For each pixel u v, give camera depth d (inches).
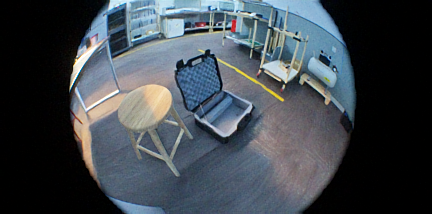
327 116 42.72
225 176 26.91
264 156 31.06
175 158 29.83
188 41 107.18
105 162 22.52
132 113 17.95
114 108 40.57
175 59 74.97
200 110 38.58
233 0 145.18
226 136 32.14
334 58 42.07
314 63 51.02
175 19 108.34
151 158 28.61
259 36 88.41
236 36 86.17
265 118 42.15
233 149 33.07
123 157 26.45
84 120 31.27
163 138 34.14
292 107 47.08
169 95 21.76
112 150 26.88
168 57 77.64
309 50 58.49
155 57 78.41
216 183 25.38
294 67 65.71
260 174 26.88
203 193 23.08
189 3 123.30
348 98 37.61
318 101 51.78
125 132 33.31
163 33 117.40
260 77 63.51
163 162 28.38
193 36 123.26
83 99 41.51
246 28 94.51
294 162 28.20
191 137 34.27
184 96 35.44
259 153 31.91
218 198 22.16
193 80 37.32
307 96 54.32
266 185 24.10
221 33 141.34
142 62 72.95
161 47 95.30
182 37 120.10
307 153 29.72
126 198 16.46
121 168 23.48
